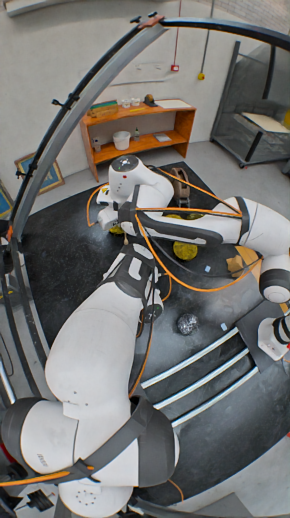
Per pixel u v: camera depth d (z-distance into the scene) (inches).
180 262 35.76
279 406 24.74
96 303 10.41
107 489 4.77
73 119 19.60
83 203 40.81
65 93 50.93
